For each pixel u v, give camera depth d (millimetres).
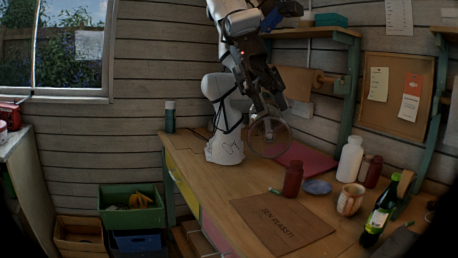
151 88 1418
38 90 1111
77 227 1174
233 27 456
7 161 621
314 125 1233
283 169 947
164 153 1334
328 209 618
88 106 1250
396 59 767
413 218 432
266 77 487
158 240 1107
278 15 453
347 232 480
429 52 615
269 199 703
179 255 1257
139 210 1088
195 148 1141
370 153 877
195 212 840
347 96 968
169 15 1410
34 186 890
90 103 1229
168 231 1407
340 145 985
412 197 555
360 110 940
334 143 1094
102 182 1319
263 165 989
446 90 541
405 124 713
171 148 1117
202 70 1550
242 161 1026
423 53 644
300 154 1080
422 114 637
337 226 519
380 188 688
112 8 1279
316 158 1024
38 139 1095
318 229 516
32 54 1069
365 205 599
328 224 532
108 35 1293
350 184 615
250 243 486
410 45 704
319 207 637
